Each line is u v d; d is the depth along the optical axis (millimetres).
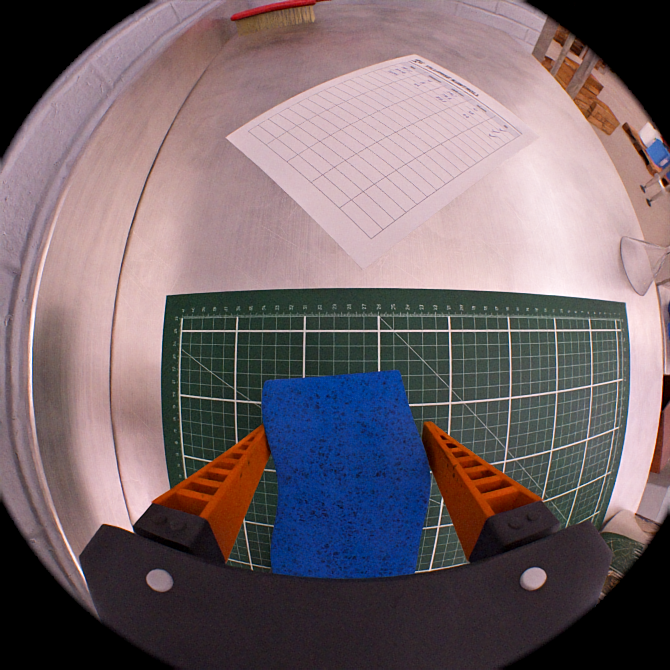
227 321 194
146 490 182
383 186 204
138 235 215
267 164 214
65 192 119
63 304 139
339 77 230
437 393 179
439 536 163
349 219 202
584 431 164
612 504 147
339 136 215
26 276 129
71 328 149
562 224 193
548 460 165
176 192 219
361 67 233
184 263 207
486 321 183
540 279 188
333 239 201
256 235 205
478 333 183
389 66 232
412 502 98
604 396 166
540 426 170
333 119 219
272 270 200
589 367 172
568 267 187
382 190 204
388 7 281
